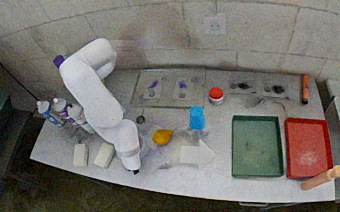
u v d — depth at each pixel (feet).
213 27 2.341
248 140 2.338
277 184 1.975
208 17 2.229
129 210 4.745
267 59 2.702
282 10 1.962
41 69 4.049
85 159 2.564
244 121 2.488
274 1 1.897
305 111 2.378
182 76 3.099
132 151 1.876
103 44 1.663
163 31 2.671
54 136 2.937
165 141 2.411
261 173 2.082
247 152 2.258
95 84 1.477
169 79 3.114
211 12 2.256
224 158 2.288
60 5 2.451
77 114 2.406
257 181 2.052
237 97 2.718
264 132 2.348
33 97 5.555
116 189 5.124
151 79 3.157
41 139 2.955
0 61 4.019
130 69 3.423
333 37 1.999
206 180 2.186
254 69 2.948
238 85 2.806
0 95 3.634
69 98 3.338
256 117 2.395
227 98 2.740
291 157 2.093
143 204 4.783
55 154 2.744
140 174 2.370
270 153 2.185
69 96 3.367
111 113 1.623
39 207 5.086
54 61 2.954
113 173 2.435
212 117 2.623
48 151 2.797
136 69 3.394
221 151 2.344
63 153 2.730
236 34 2.461
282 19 2.068
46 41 3.188
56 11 2.556
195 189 2.152
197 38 2.669
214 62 3.014
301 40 2.236
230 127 2.493
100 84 1.537
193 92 2.892
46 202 5.161
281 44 2.399
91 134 2.827
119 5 2.383
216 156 2.322
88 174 2.480
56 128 3.020
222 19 2.208
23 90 5.258
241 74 2.927
